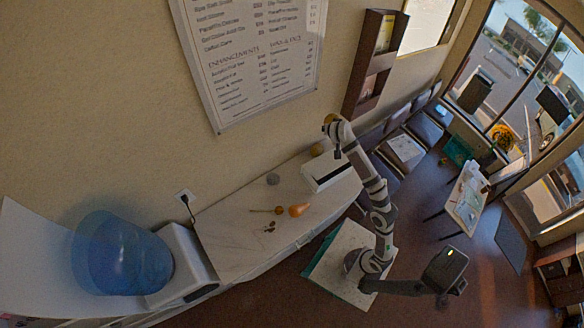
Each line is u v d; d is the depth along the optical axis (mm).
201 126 575
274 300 1342
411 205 1820
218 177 824
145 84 364
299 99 784
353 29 644
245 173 942
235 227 891
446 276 248
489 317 949
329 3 495
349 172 1070
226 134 673
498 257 1336
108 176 437
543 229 1132
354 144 481
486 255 1388
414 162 1597
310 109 887
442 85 2095
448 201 1367
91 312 287
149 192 605
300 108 835
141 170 520
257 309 1291
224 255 811
